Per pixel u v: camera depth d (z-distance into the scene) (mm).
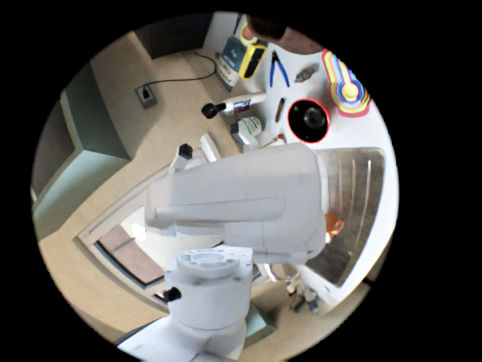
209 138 467
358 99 93
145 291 589
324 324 594
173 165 149
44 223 167
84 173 214
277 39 76
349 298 635
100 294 449
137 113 402
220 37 232
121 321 525
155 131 447
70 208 293
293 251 69
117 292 493
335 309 659
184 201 114
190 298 64
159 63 361
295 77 194
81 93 153
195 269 80
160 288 619
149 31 144
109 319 485
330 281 439
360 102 91
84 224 392
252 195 81
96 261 461
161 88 405
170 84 413
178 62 388
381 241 145
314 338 517
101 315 456
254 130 400
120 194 445
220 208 95
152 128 440
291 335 710
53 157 188
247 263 106
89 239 434
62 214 259
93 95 227
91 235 437
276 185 73
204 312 60
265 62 222
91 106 205
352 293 654
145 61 334
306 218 59
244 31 141
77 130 133
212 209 99
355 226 240
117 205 492
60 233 332
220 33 215
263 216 76
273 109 341
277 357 522
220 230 87
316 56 110
